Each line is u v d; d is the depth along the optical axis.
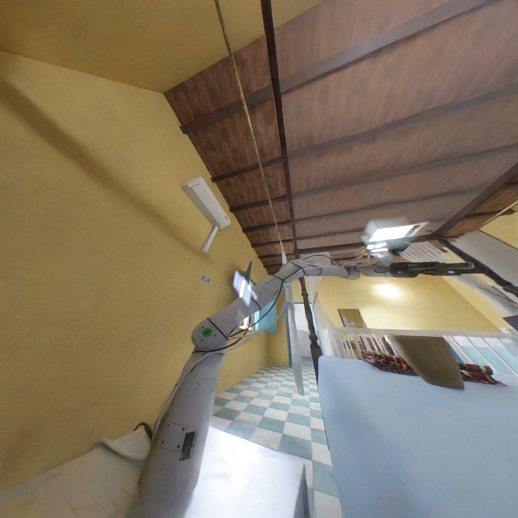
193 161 1.847
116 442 0.308
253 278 3.569
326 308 4.080
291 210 1.310
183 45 0.961
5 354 0.508
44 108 0.690
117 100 1.034
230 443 0.326
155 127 1.332
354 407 0.236
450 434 0.167
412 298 3.670
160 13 0.703
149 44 0.853
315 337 1.148
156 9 0.678
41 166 0.653
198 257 1.630
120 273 0.880
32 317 0.570
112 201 0.901
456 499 0.093
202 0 0.717
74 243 0.714
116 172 0.951
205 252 1.708
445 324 3.142
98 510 0.192
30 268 0.584
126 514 0.190
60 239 0.672
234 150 1.930
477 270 0.367
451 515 0.086
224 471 0.258
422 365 0.415
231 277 2.372
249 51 1.253
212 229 1.976
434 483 0.104
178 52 1.007
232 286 2.354
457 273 0.395
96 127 0.883
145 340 0.955
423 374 0.413
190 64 1.195
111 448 0.288
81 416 0.648
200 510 0.199
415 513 0.097
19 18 0.530
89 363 0.697
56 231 0.665
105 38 0.721
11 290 0.538
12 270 0.546
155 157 1.277
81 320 0.695
